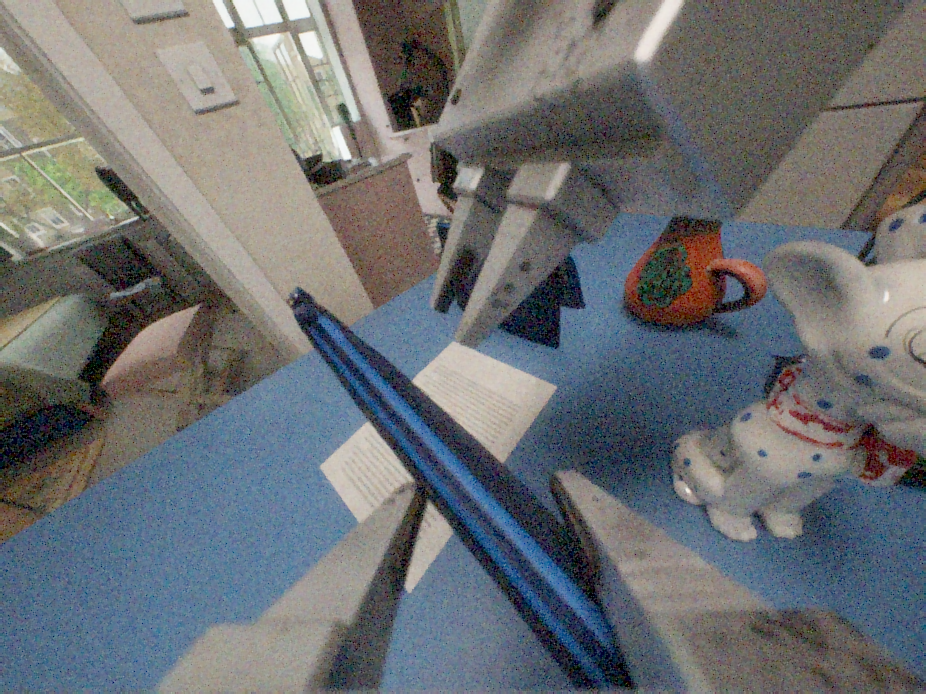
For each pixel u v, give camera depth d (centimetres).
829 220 114.5
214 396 169.7
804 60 5.4
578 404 37.7
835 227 114.4
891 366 12.5
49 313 217.4
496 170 11.2
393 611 6.0
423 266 185.0
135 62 47.9
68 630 32.7
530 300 41.7
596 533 5.8
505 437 36.8
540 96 6.5
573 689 21.0
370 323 65.5
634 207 9.1
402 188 155.8
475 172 11.4
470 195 11.9
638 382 37.9
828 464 17.3
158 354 146.8
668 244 37.9
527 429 36.9
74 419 195.4
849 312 13.1
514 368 44.9
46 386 167.4
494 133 9.4
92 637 31.5
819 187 111.8
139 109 50.1
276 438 46.5
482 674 22.6
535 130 7.8
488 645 23.7
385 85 302.2
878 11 5.4
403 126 324.7
